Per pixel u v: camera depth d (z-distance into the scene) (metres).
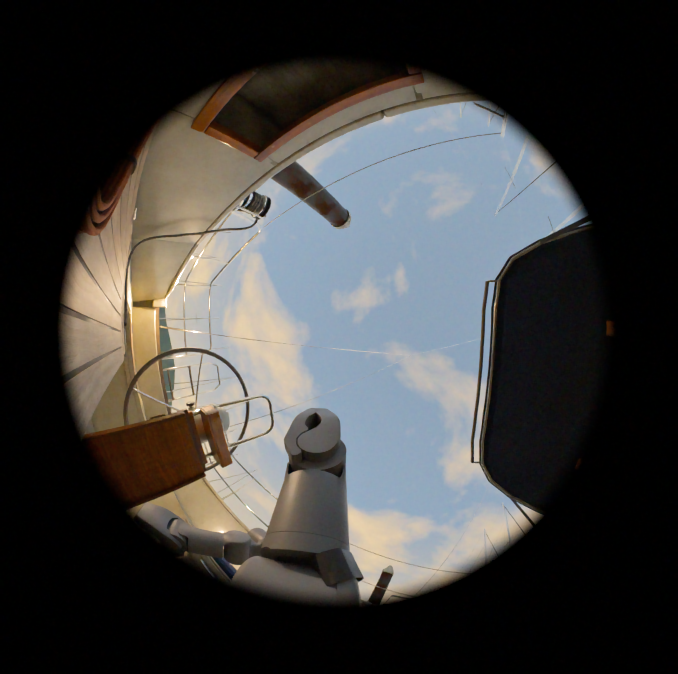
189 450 0.546
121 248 0.238
